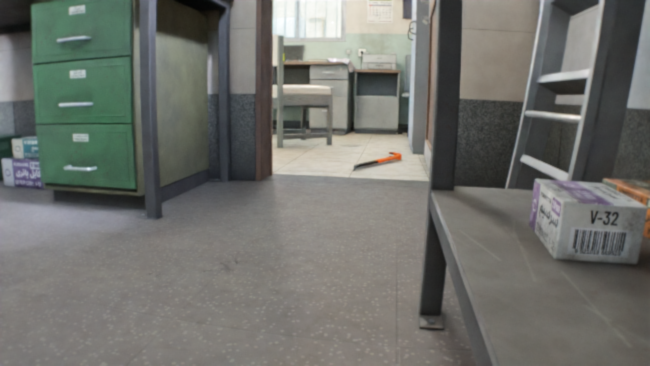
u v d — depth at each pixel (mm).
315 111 4412
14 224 1193
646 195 446
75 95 1324
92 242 1079
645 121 858
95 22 1260
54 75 1325
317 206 1522
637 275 337
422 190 1813
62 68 1314
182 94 1626
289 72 4977
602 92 737
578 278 338
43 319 671
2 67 2109
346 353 635
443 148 683
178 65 1573
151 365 578
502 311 288
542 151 1162
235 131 1929
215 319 726
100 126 1328
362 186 1876
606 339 241
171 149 1568
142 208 1433
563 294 310
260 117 1904
